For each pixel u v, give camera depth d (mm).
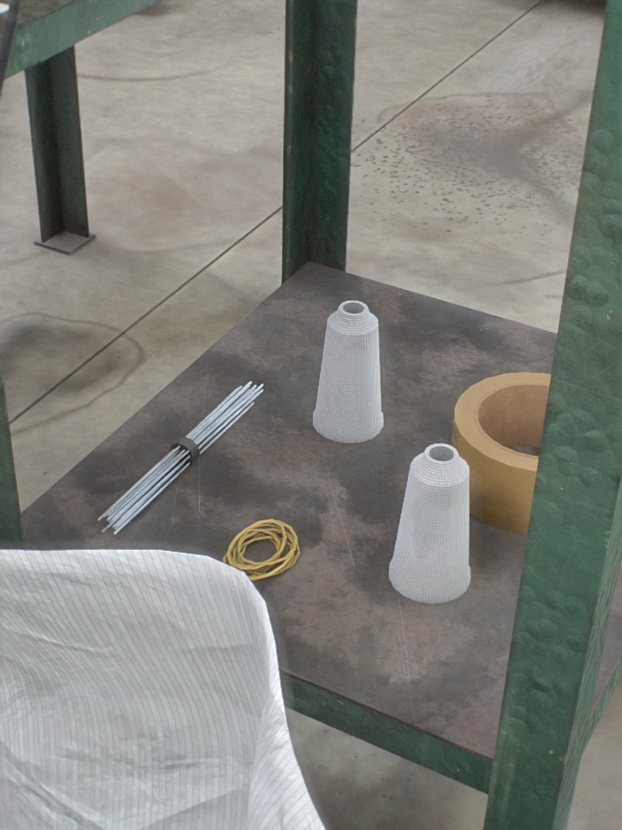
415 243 1644
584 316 531
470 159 1835
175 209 1701
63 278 1558
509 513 825
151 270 1577
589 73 2093
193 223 1672
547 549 599
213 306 1516
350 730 733
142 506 835
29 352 1433
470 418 843
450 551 764
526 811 692
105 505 843
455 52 2150
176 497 851
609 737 1029
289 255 1062
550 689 641
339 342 867
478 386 872
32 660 519
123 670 498
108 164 1799
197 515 837
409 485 755
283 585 789
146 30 2196
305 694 736
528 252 1633
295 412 927
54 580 447
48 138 1561
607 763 1008
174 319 1492
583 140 1894
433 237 1657
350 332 862
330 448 895
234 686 487
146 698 516
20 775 573
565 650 624
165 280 1560
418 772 998
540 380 879
